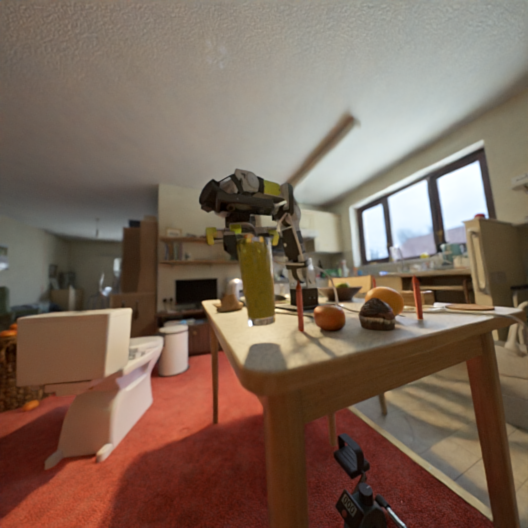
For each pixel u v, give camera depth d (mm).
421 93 1583
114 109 1589
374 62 1339
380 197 3000
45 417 1300
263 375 210
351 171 2673
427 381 1505
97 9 1023
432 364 414
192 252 2802
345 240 3479
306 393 291
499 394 493
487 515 653
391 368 366
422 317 430
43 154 2057
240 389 1527
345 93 1551
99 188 2786
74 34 1117
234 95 1522
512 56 1345
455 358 449
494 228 1474
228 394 1465
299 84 1462
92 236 5149
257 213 425
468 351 473
